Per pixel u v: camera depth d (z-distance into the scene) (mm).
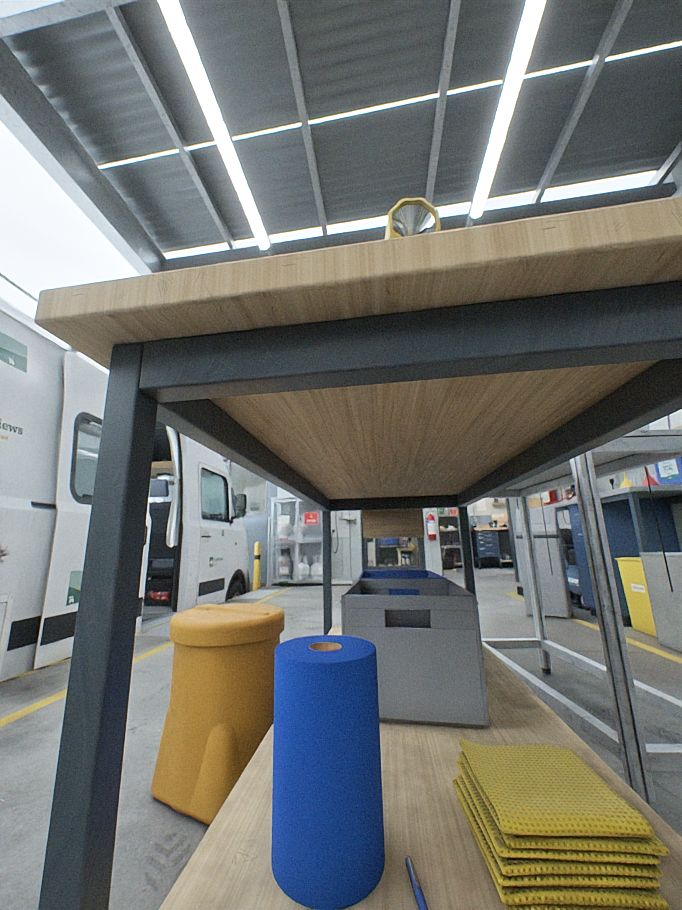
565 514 4685
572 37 2083
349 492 1568
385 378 367
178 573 3931
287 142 2575
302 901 377
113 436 375
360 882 384
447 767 605
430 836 463
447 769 600
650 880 366
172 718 993
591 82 2185
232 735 943
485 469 1128
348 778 401
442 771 595
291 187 2902
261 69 2188
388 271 309
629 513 3007
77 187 2429
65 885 289
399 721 758
